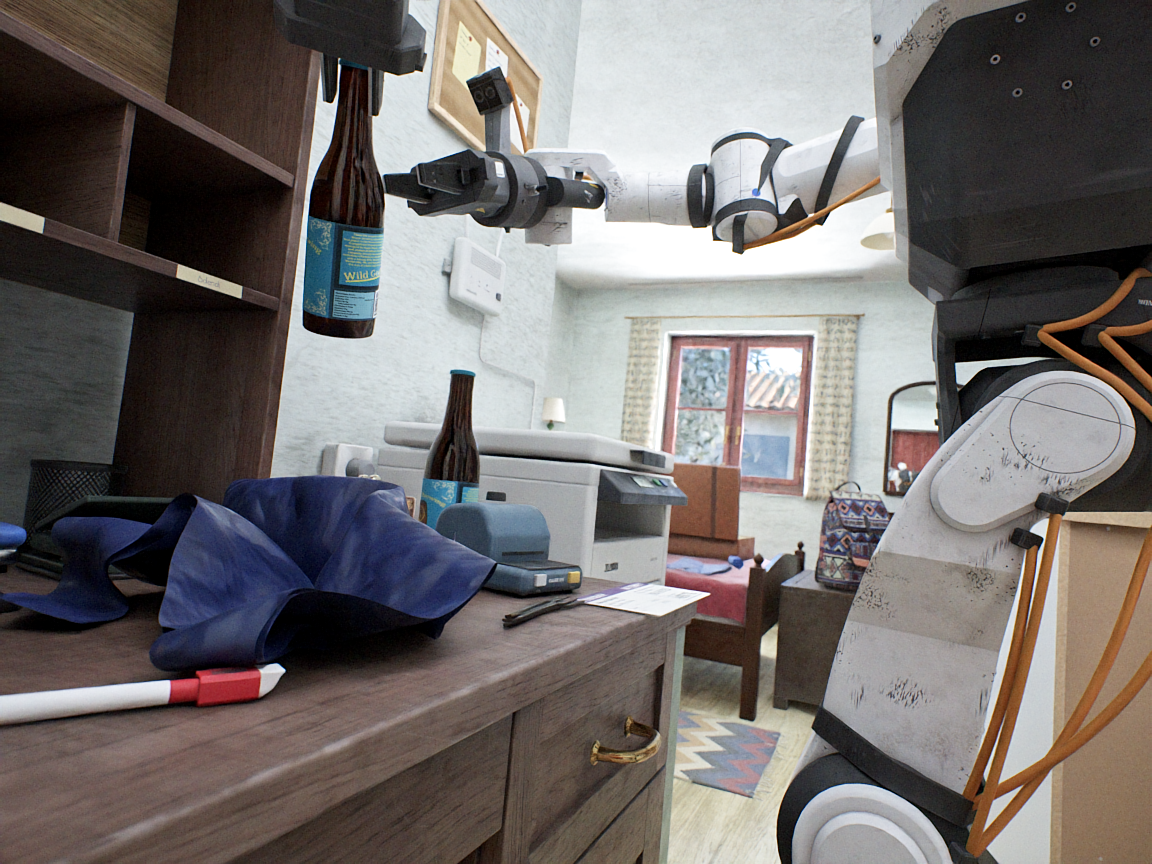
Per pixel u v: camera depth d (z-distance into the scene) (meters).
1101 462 0.502
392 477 1.205
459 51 1.427
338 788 0.324
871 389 4.939
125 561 0.567
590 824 0.664
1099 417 0.505
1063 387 0.516
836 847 0.532
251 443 0.759
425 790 0.421
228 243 0.806
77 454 0.825
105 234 0.610
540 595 0.777
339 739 0.328
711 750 2.472
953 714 0.554
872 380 4.942
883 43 0.575
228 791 0.272
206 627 0.378
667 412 5.654
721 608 2.960
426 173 0.739
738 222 0.905
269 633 0.418
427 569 0.506
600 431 5.717
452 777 0.446
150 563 0.575
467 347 1.537
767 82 2.742
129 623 0.502
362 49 0.601
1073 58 0.511
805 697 3.016
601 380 5.761
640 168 3.572
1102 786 1.363
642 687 0.809
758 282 5.217
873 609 0.579
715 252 4.701
